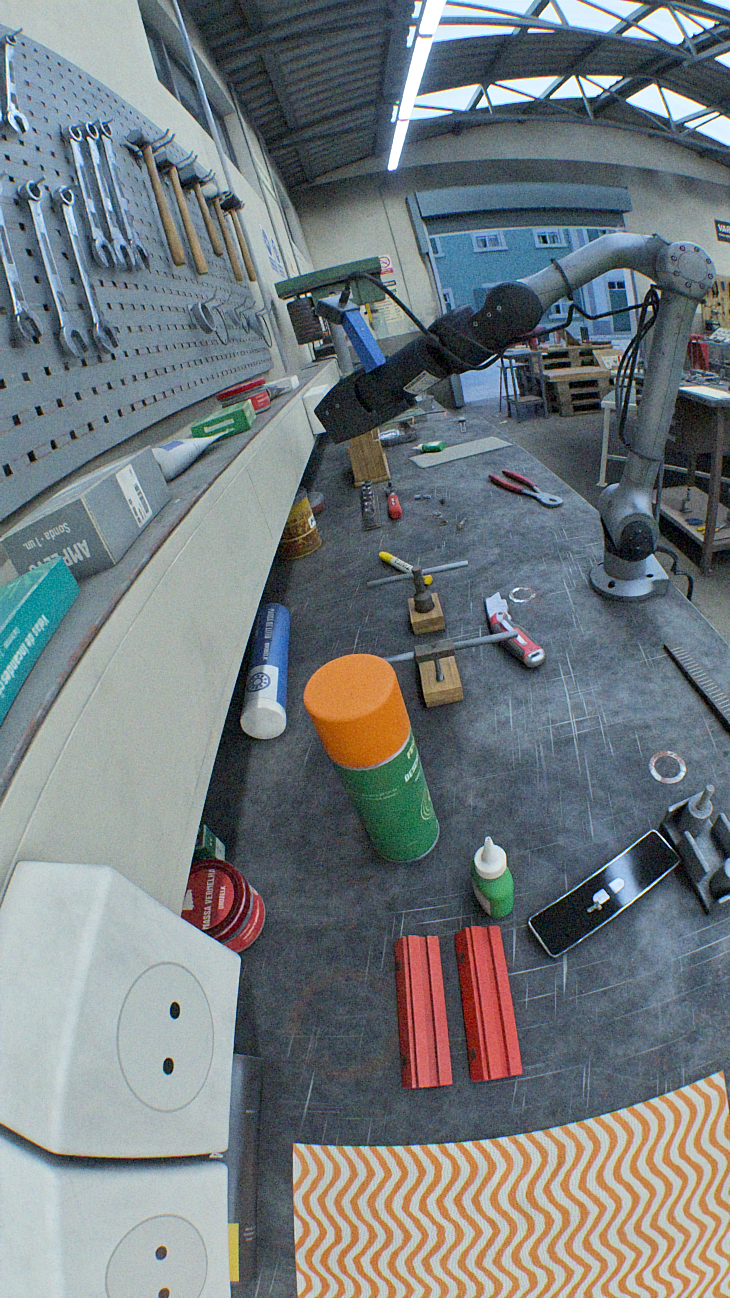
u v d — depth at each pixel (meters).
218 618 0.314
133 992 0.092
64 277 0.338
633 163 3.469
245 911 0.340
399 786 0.325
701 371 1.738
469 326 0.440
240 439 0.472
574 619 0.594
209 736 0.266
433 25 0.854
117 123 0.361
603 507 0.586
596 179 3.784
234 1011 0.133
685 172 3.340
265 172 2.157
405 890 0.372
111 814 0.164
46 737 0.141
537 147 3.570
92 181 0.347
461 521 0.889
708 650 0.483
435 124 3.245
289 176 3.729
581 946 0.291
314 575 0.870
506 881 0.303
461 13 0.969
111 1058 0.073
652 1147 0.142
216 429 0.510
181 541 0.280
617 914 0.294
